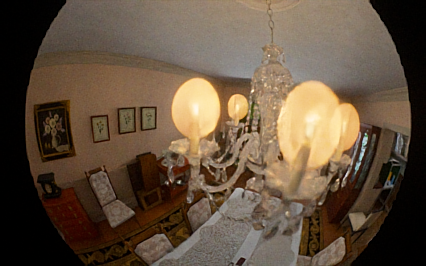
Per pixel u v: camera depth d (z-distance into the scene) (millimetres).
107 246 527
